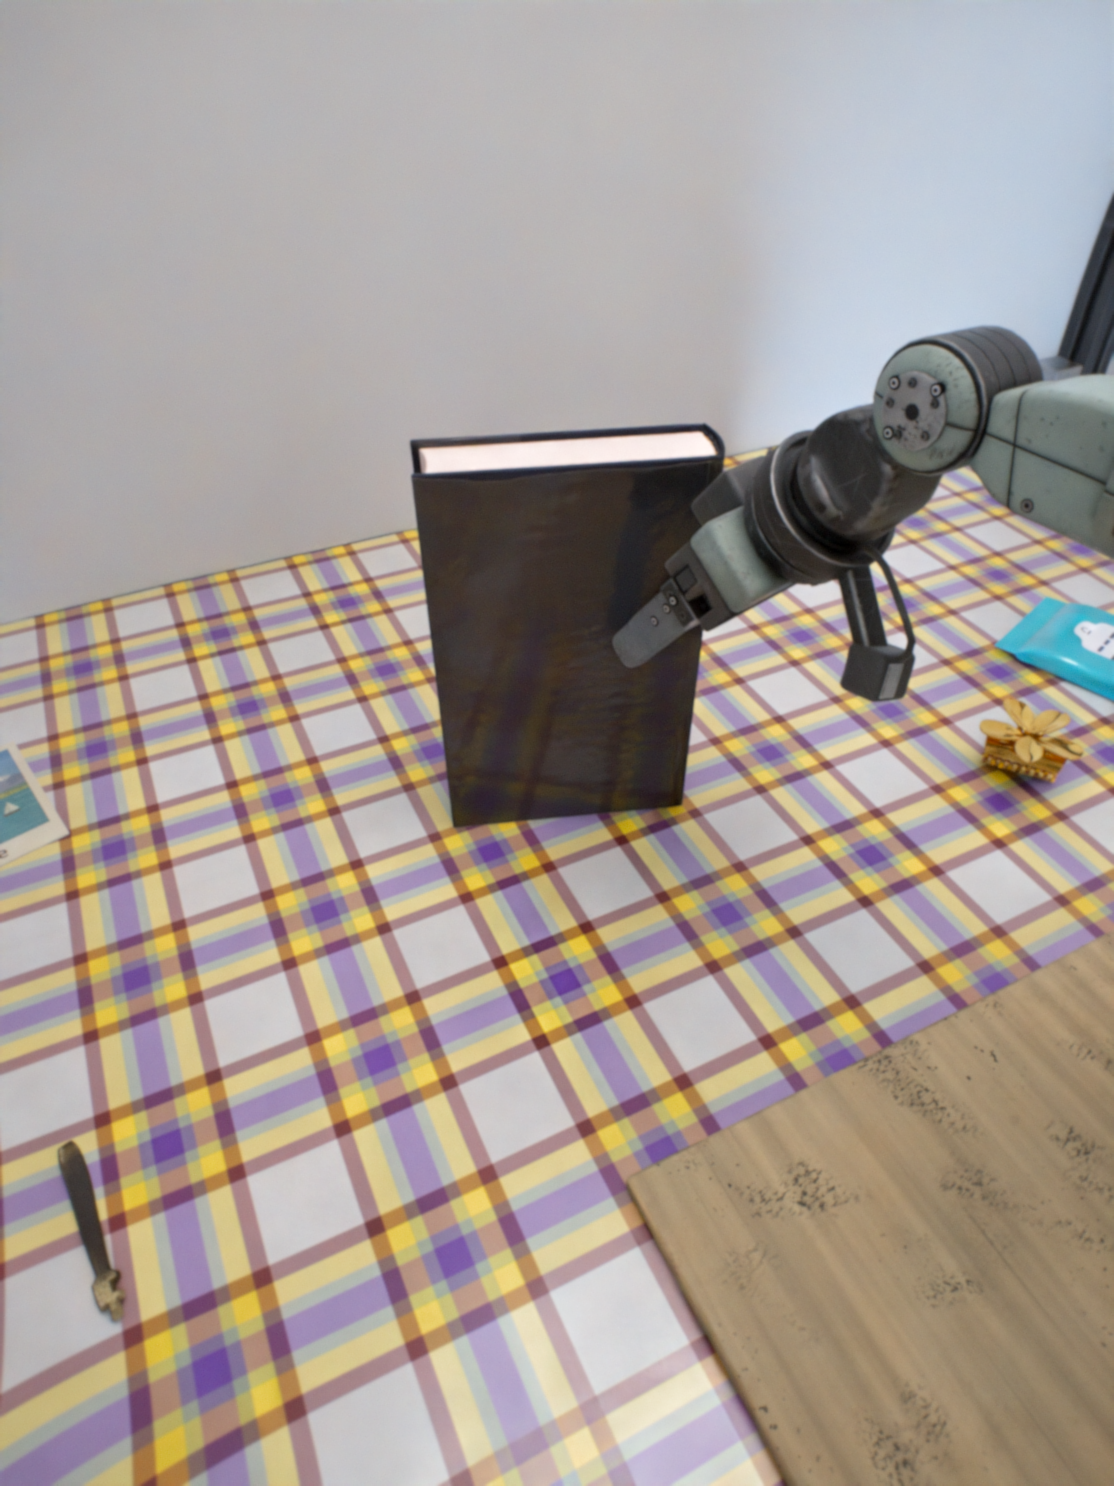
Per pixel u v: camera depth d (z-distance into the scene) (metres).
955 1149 0.385
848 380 0.906
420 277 0.674
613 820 0.539
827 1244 0.357
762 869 0.511
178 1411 0.325
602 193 0.694
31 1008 0.448
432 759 0.579
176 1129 0.403
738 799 0.551
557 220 0.692
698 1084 0.418
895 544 0.772
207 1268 0.361
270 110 0.572
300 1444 0.318
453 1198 0.381
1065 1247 0.355
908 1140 0.388
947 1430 0.312
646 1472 0.312
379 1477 0.311
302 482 0.729
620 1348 0.340
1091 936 0.476
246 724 0.605
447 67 0.599
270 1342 0.341
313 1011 0.447
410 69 0.591
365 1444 0.318
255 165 0.587
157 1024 0.442
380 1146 0.398
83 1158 0.387
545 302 0.726
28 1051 0.431
